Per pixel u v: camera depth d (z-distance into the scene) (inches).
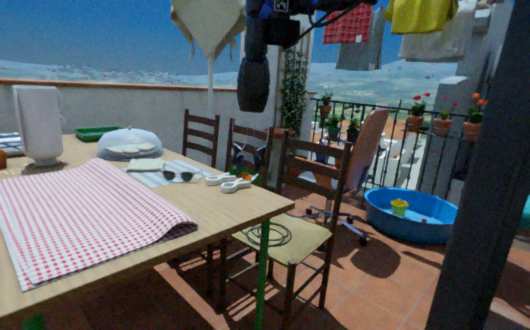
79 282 22.02
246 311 59.99
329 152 56.71
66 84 74.73
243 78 20.79
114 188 37.37
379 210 96.72
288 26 20.20
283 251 49.51
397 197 117.30
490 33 149.10
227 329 55.36
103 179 40.06
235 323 56.85
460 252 10.78
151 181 43.44
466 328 10.87
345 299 65.37
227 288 66.18
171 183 43.32
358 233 88.69
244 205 37.57
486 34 143.09
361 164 79.89
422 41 86.53
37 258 23.70
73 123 78.40
